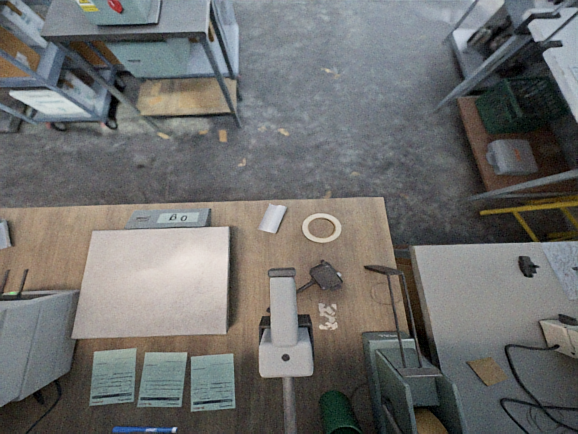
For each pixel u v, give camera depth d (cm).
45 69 122.4
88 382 47.6
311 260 54.7
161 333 44.8
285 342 23.0
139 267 48.6
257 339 49.8
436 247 55.4
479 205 150.8
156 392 46.9
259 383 47.4
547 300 51.7
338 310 51.4
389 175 157.8
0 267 54.8
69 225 57.8
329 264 50.7
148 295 46.9
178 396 46.7
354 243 55.9
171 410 46.1
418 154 162.5
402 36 196.9
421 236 144.9
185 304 46.4
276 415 45.7
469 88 168.6
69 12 95.3
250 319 51.0
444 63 187.5
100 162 162.5
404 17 203.8
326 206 58.8
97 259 49.2
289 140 166.7
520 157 131.2
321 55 191.1
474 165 159.6
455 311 51.2
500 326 50.2
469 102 152.0
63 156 164.2
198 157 163.1
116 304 46.5
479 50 175.8
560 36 94.5
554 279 53.0
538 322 50.4
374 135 167.5
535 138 143.4
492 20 188.5
